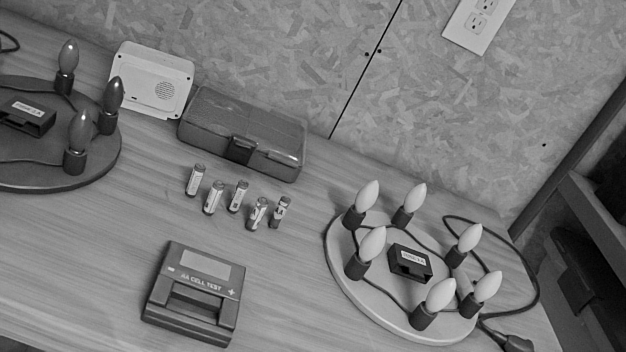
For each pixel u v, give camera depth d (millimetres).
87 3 823
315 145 912
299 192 761
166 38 857
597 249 993
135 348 431
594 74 866
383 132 948
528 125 929
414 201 745
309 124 944
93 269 477
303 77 892
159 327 459
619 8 798
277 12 829
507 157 969
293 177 757
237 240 611
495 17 814
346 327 570
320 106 923
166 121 758
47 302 423
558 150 956
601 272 907
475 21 818
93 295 453
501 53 854
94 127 644
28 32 791
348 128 946
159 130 729
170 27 846
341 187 829
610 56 846
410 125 938
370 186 680
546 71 868
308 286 599
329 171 856
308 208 736
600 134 929
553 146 952
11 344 803
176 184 646
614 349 722
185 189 646
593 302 799
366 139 957
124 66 689
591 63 855
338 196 801
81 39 853
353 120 936
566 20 815
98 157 599
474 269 802
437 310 580
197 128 715
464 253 749
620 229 807
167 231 569
